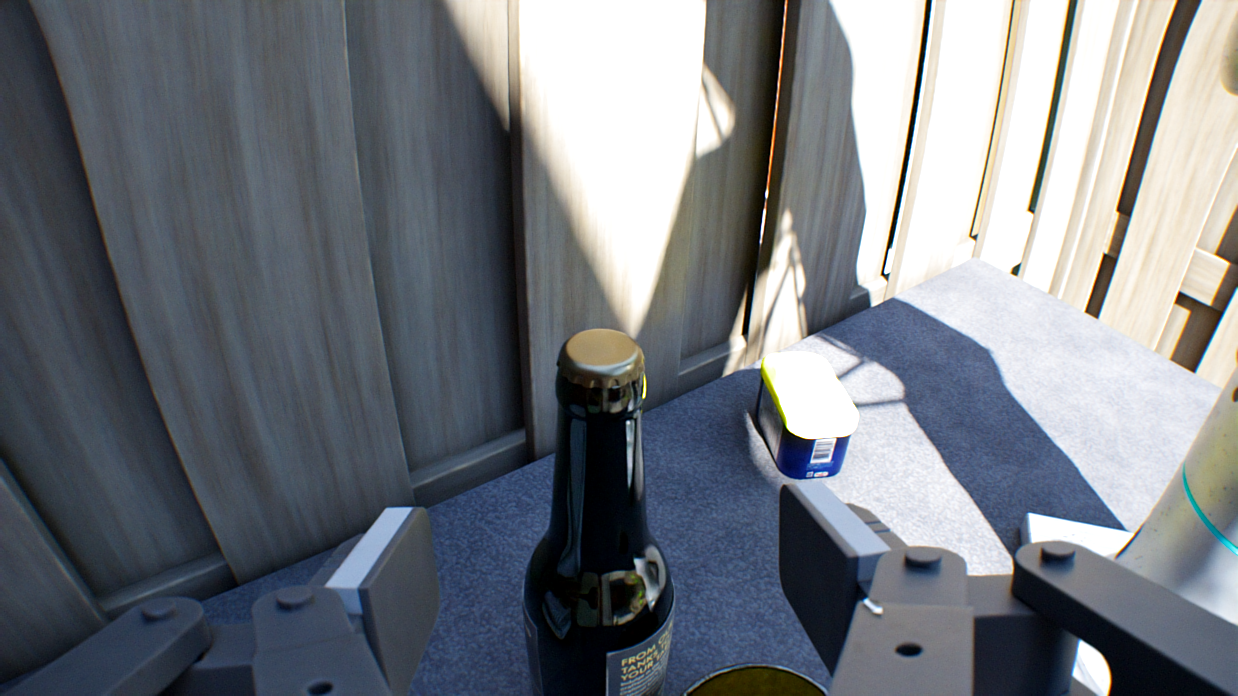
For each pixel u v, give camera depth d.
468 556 0.428
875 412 0.566
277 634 0.071
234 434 0.364
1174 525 0.288
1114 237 1.136
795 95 0.524
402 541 0.106
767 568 0.427
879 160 0.695
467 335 0.480
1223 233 0.961
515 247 0.448
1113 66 1.007
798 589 0.116
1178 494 0.292
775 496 0.482
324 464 0.413
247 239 0.323
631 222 0.481
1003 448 0.526
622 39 0.406
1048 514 0.460
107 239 0.273
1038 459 0.514
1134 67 0.987
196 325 0.323
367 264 0.374
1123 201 1.109
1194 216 0.974
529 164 0.410
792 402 0.492
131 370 0.335
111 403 0.333
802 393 0.501
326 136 0.326
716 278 0.616
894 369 0.620
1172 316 1.085
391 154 0.385
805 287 0.653
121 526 0.365
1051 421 0.557
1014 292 0.768
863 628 0.060
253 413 0.367
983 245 0.903
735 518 0.464
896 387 0.597
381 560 0.097
